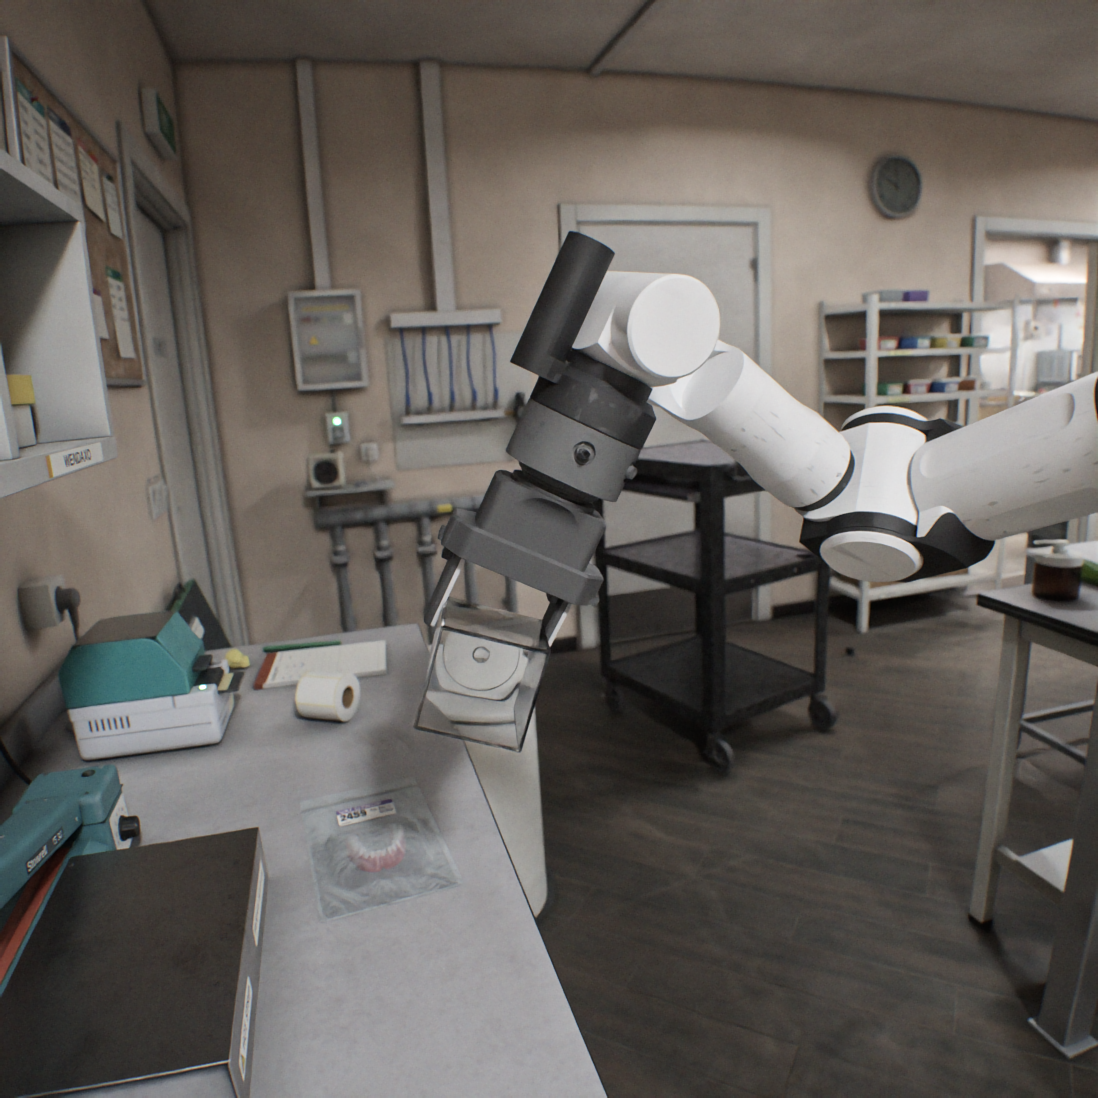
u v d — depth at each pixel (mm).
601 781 2578
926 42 3028
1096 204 4176
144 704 968
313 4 2486
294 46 2804
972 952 1697
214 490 3095
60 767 965
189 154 2911
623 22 2797
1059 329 8256
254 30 2634
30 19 1279
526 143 3262
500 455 3517
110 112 1845
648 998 1647
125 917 587
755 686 2799
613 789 2523
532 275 3390
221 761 970
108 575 1528
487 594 3643
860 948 1746
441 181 3157
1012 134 3925
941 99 3749
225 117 2918
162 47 2622
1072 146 4050
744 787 2484
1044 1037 1439
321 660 1293
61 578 1151
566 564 542
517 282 3378
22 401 636
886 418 607
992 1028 1483
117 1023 479
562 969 1748
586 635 3816
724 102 3462
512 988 580
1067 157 4055
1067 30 2864
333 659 1295
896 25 2863
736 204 3582
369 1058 519
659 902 1961
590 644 3832
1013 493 507
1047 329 8415
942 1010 1544
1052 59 3180
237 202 2999
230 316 3083
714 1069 1454
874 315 3448
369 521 3324
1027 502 504
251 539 3291
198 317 2954
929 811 2271
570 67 3219
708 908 1926
